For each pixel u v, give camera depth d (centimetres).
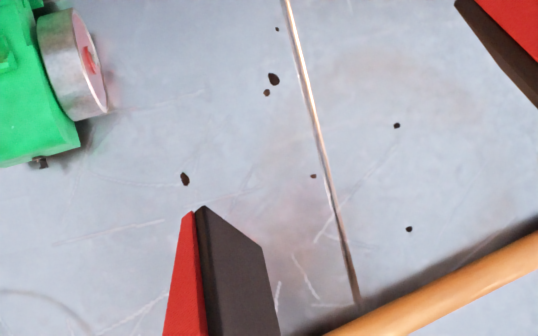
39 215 22.7
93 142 22.8
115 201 22.8
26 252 22.6
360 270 23.0
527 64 6.4
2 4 19.0
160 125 22.9
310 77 23.2
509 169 23.3
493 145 23.3
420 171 23.2
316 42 23.2
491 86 23.4
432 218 23.2
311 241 23.0
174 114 23.0
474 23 7.3
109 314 22.7
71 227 22.7
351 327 21.4
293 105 23.1
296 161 23.1
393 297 23.0
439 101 23.3
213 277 8.0
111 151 22.8
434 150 23.2
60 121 19.9
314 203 23.0
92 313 22.7
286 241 23.0
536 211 23.3
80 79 19.7
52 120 19.2
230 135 23.0
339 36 23.2
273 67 23.1
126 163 22.8
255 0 23.2
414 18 23.3
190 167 22.9
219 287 7.9
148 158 22.9
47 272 22.7
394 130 23.2
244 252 9.1
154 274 22.8
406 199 23.2
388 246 23.1
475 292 21.4
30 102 19.1
